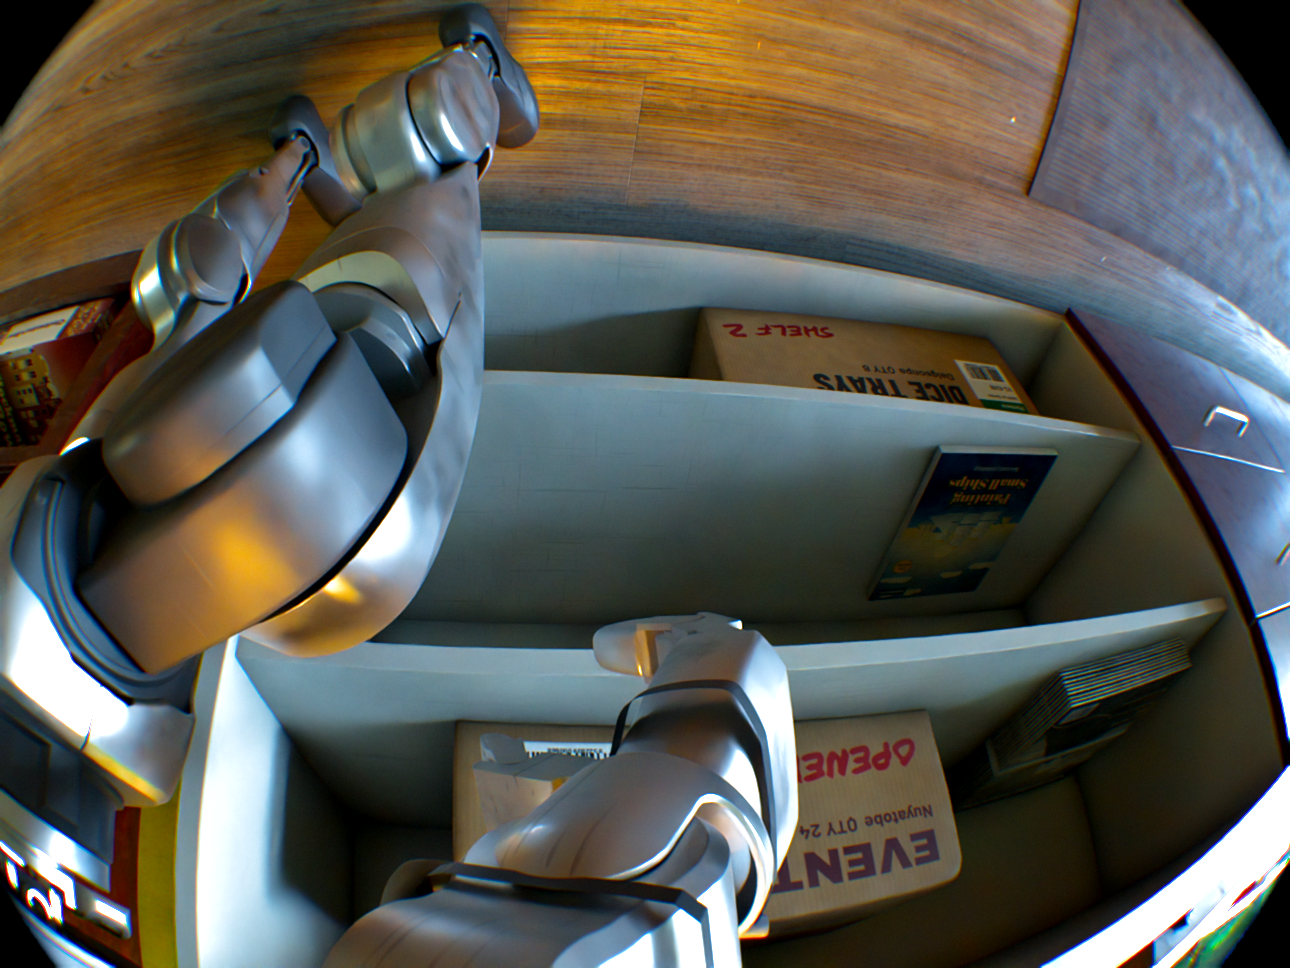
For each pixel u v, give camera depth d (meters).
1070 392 0.829
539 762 0.210
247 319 0.161
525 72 0.663
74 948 0.080
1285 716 0.373
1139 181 0.743
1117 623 0.478
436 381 0.262
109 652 0.161
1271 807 0.298
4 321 0.612
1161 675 0.491
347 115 0.366
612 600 0.805
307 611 0.183
